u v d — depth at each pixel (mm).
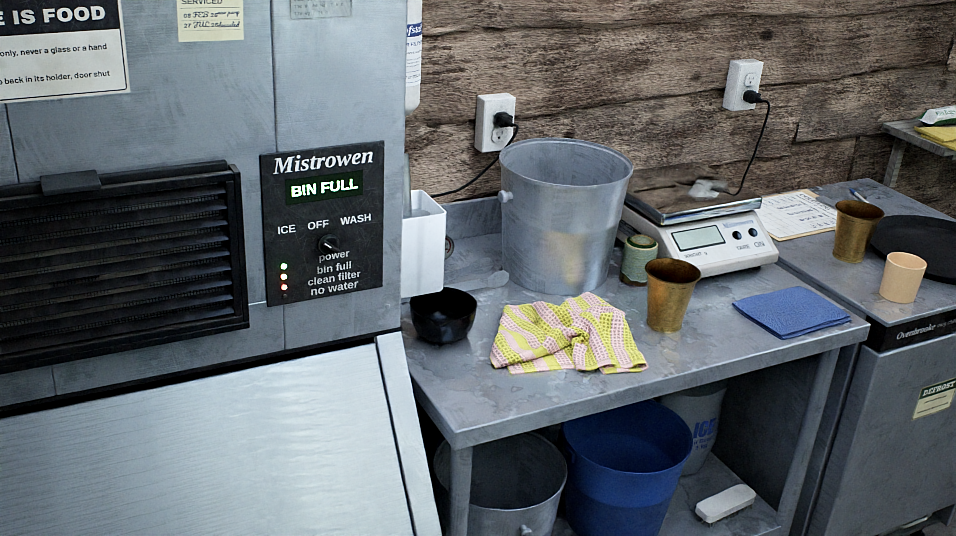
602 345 1708
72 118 1209
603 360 1683
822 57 2476
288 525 1478
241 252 1361
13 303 1246
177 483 1422
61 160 1226
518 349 1710
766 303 1932
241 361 1478
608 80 2206
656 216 1992
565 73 2143
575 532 2105
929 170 2894
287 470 1490
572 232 1860
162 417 1427
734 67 2316
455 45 1990
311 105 1347
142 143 1263
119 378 1399
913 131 2622
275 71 1303
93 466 1379
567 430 2111
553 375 1675
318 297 1488
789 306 1924
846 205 2167
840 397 2064
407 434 1572
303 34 1297
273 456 1484
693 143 2411
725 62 2333
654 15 2178
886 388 2012
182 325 1374
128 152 1260
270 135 1340
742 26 2313
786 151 2570
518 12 2013
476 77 2046
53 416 1367
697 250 1996
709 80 2337
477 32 2001
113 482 1387
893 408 2061
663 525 2145
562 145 2044
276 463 1484
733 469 2439
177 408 1437
